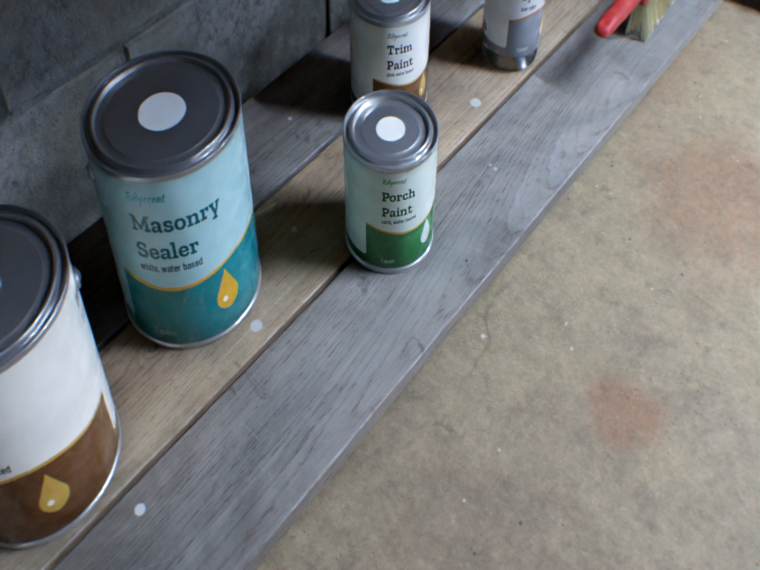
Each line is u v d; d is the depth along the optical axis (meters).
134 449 0.784
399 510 0.950
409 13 0.978
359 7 0.991
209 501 0.752
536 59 1.138
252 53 1.287
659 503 0.953
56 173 1.079
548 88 1.100
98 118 0.766
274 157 1.023
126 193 0.731
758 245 1.188
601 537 0.929
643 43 1.158
